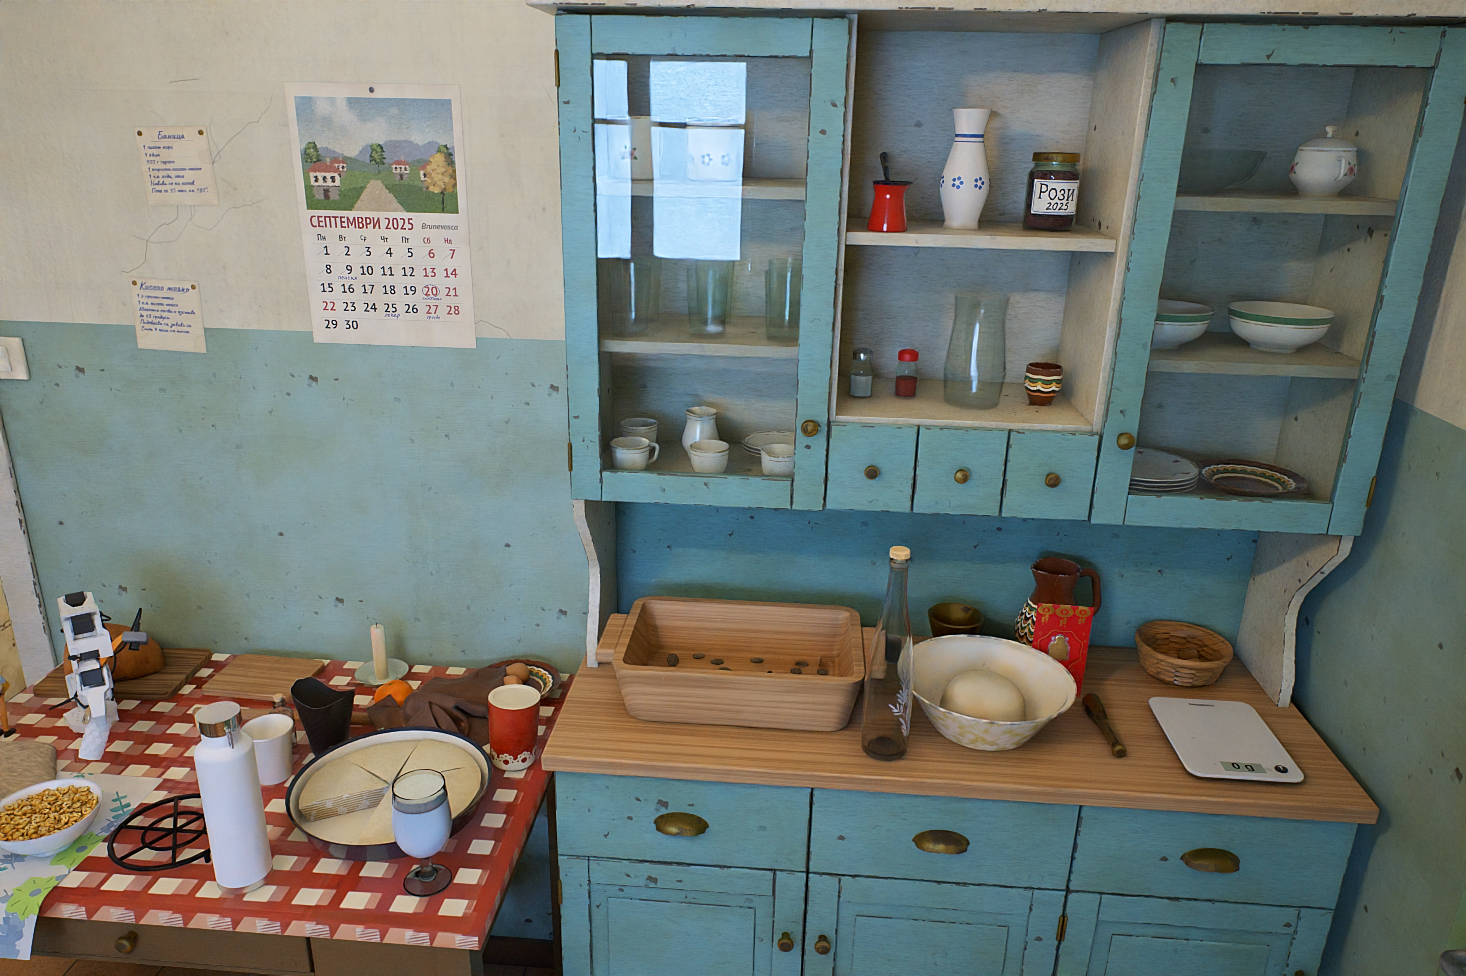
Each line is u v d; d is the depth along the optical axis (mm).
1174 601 1895
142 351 1908
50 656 2135
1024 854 1575
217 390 1922
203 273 1848
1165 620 1909
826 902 1635
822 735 1635
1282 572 1745
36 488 2021
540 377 1863
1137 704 1742
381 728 1808
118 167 1797
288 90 1729
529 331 1836
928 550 1900
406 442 1926
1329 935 1675
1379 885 1542
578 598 2007
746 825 1598
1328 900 1559
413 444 1926
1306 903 1564
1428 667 1447
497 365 1862
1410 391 1520
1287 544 1731
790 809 1581
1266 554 1807
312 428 1932
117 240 1841
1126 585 1892
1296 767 1547
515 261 1796
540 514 1954
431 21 1676
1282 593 1741
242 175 1784
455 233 1787
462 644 2062
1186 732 1631
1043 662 1706
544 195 1755
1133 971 1636
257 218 1807
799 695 1605
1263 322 1543
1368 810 1486
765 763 1560
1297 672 1820
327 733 1728
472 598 2025
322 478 1965
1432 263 1481
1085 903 1596
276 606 2067
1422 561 1472
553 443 1904
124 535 2041
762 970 1700
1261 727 1649
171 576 2063
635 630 1752
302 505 1987
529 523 1962
